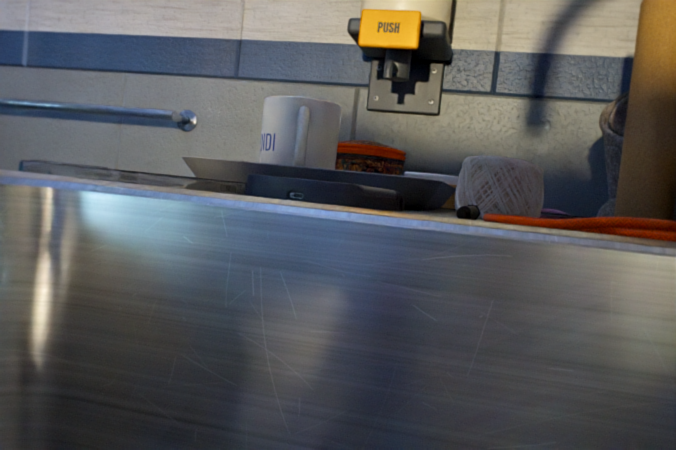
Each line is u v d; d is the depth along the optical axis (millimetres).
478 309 226
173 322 253
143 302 256
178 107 1040
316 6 979
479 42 923
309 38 984
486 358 224
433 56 896
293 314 241
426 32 793
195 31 1029
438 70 926
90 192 264
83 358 261
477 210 391
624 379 214
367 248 236
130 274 258
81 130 1086
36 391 261
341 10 970
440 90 927
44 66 1101
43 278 263
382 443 232
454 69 933
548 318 220
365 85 967
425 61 930
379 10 763
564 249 220
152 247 256
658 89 483
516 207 468
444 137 940
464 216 340
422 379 229
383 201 411
